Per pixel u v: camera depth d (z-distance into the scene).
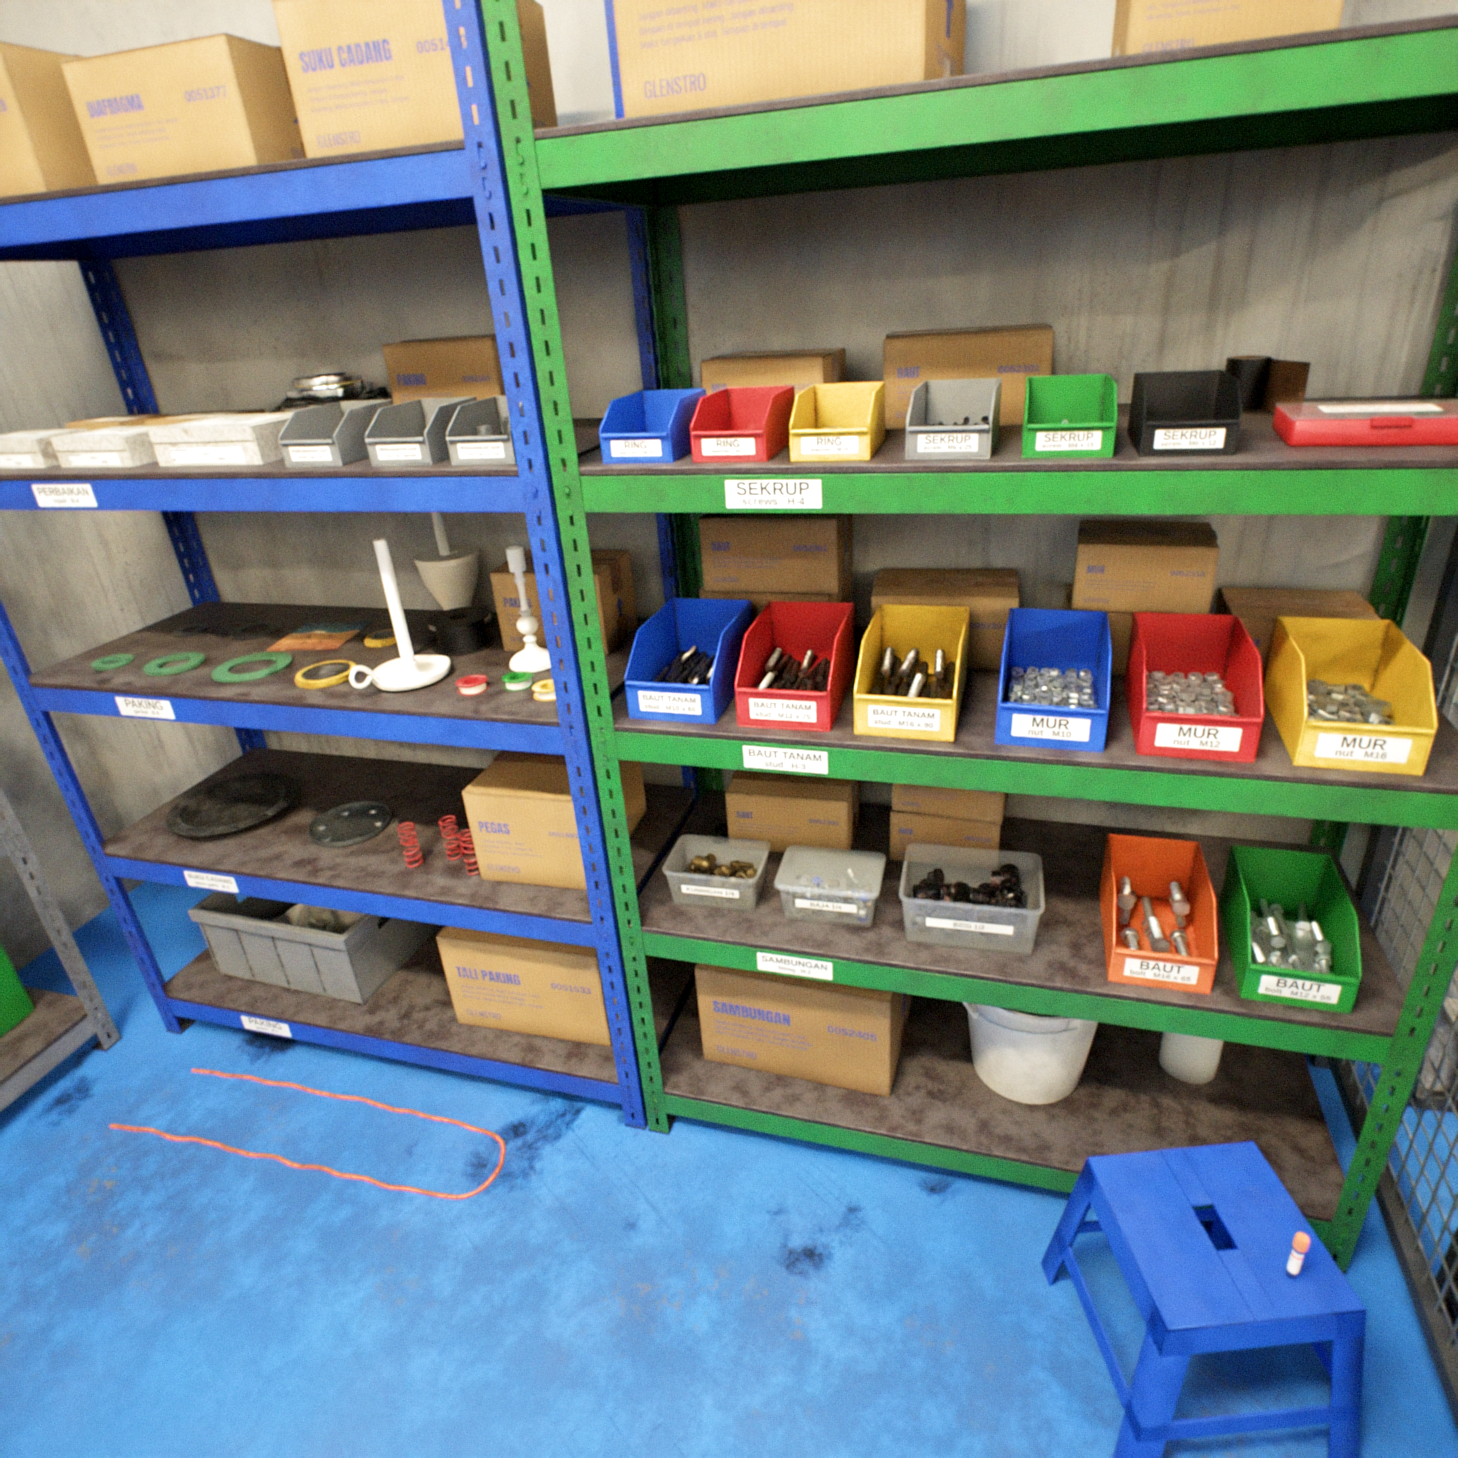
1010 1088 1.735
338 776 2.250
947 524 1.686
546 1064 1.906
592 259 1.658
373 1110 1.981
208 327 1.938
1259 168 1.338
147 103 1.341
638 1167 1.811
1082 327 1.489
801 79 1.091
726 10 1.087
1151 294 1.443
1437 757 1.219
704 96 1.134
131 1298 1.636
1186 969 1.404
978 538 1.681
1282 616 1.366
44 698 1.833
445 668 1.686
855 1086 1.787
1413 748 1.171
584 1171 1.810
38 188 1.424
